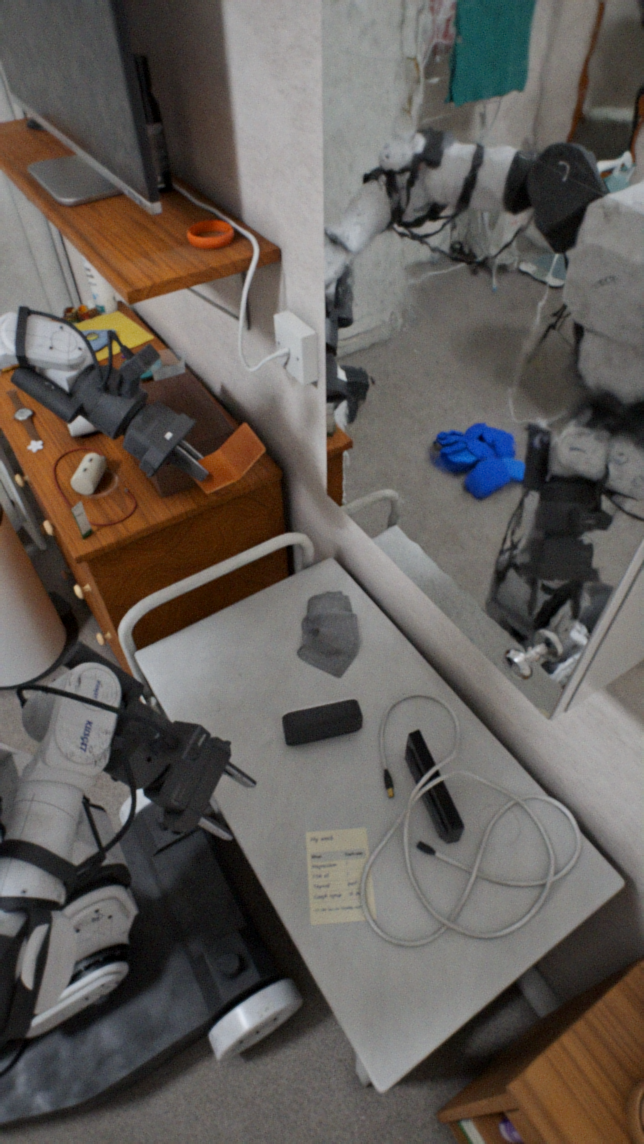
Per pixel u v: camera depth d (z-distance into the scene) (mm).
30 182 1209
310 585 1282
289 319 1070
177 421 995
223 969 1305
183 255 1004
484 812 990
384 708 1106
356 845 960
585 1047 769
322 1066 1406
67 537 1233
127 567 1307
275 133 907
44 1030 1238
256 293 1165
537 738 1003
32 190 1185
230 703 1115
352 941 879
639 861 913
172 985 1358
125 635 1129
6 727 1934
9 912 592
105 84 913
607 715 836
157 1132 1338
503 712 1057
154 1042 1295
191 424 1007
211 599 1517
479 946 873
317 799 1005
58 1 929
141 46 1134
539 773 1043
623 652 651
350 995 839
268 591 1274
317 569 1309
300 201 927
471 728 1080
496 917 896
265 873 936
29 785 671
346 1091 1378
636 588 534
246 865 1675
